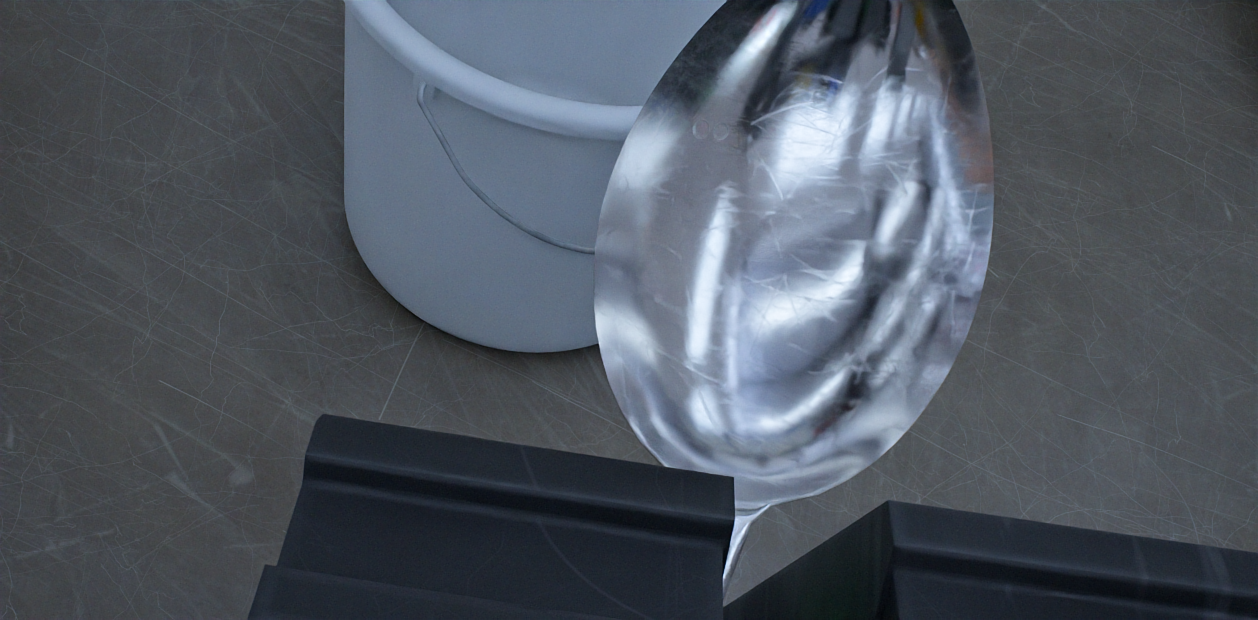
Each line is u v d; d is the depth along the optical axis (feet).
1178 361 4.666
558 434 4.261
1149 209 4.911
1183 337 4.708
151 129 4.508
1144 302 4.745
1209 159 5.044
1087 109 5.059
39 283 4.234
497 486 0.408
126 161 4.448
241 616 3.903
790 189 0.754
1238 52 5.283
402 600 0.360
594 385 4.344
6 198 4.337
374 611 0.355
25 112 4.472
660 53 4.549
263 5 4.765
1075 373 4.592
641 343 0.725
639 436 0.699
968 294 0.722
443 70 3.550
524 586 0.390
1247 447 4.564
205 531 3.990
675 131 0.736
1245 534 4.430
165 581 3.914
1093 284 4.747
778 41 0.748
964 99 0.733
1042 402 4.530
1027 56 5.123
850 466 0.706
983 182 0.726
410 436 0.418
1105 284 4.753
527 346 4.290
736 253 0.751
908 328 0.732
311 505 0.402
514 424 4.255
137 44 4.635
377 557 0.390
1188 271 4.824
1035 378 4.564
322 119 4.608
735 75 0.744
